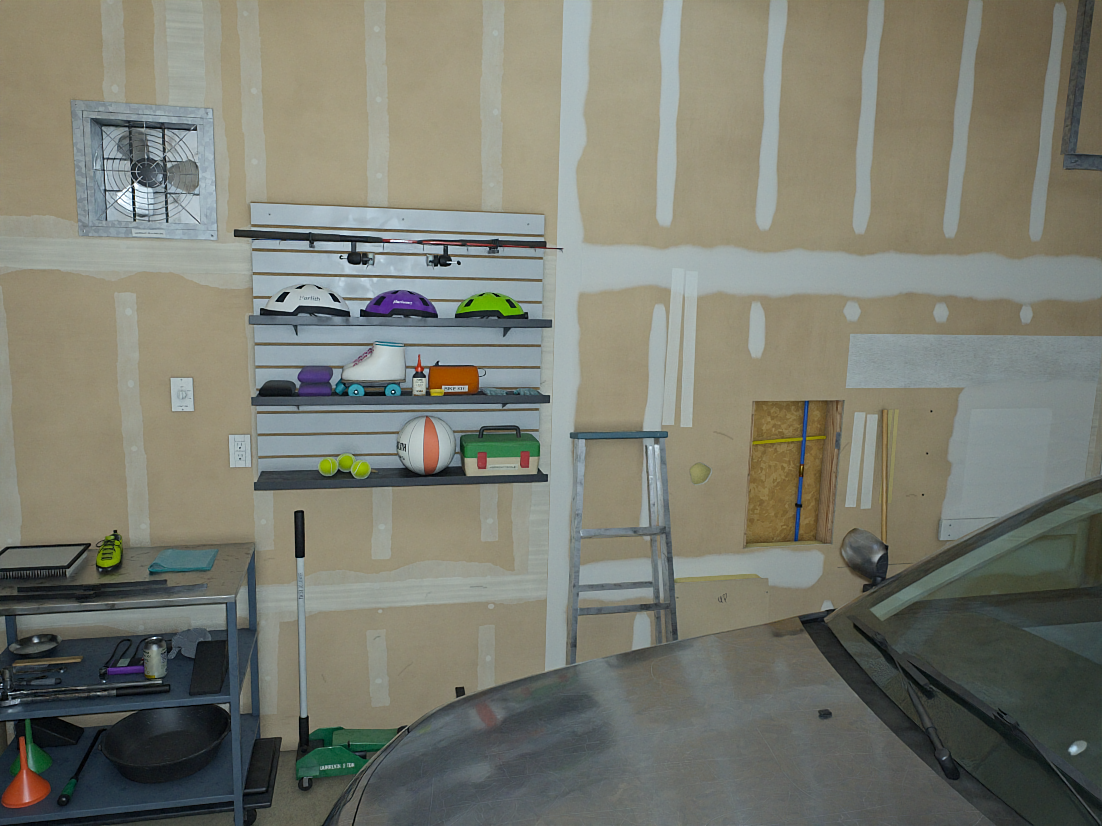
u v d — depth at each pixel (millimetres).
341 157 2885
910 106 3310
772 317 3329
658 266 3193
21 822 2515
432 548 3181
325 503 3066
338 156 2882
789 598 3555
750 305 3300
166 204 2818
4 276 2722
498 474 2989
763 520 3583
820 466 3600
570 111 3027
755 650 2032
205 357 2895
